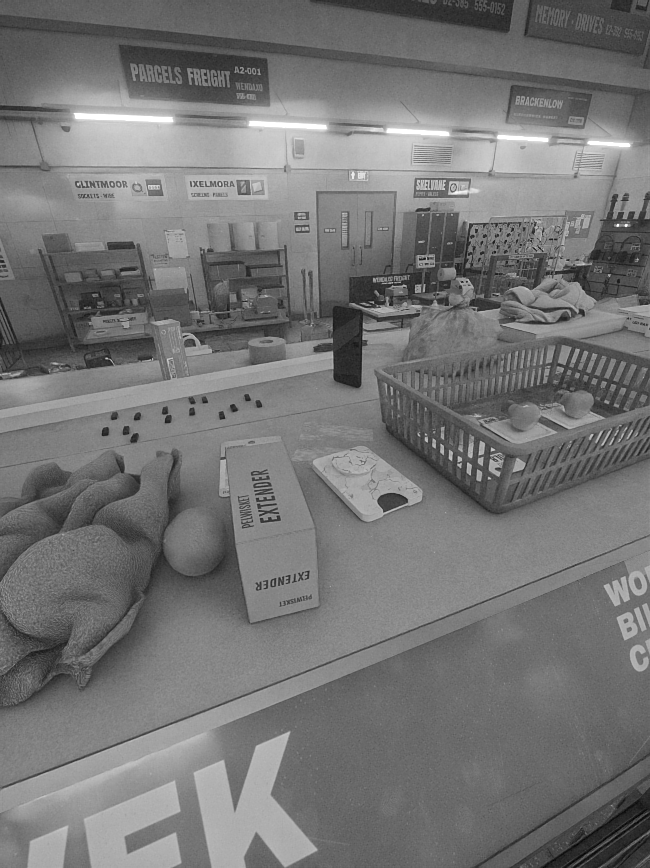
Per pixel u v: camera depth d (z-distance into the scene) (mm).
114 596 300
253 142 6145
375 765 287
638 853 876
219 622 328
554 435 389
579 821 329
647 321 1071
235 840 255
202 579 368
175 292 3789
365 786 282
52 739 254
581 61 7042
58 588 279
